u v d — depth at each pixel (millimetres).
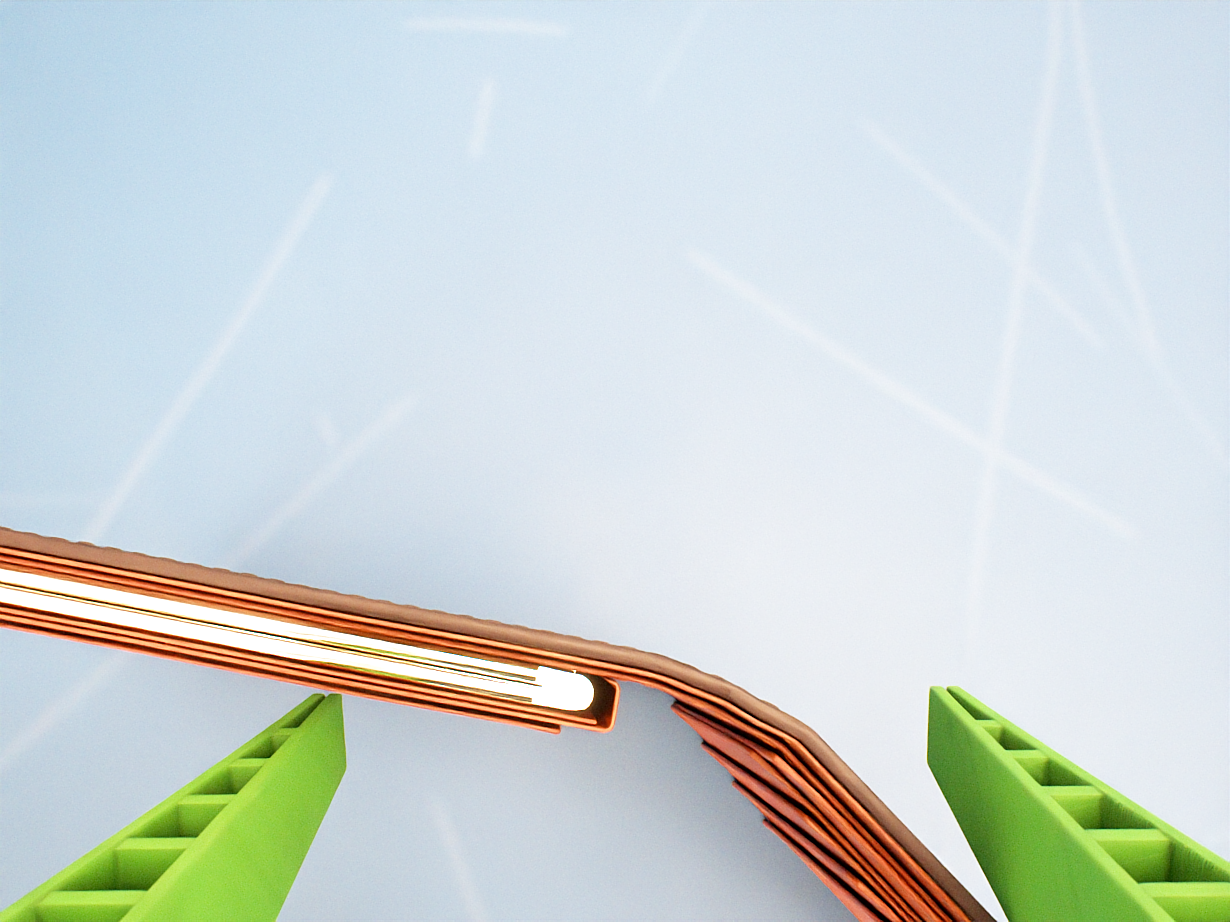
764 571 224
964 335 238
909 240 242
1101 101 252
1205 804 219
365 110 241
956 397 235
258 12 244
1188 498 233
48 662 212
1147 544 230
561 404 229
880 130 247
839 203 243
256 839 107
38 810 206
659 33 249
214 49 242
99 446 222
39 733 209
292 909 205
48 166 234
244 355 227
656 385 231
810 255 240
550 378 230
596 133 243
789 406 232
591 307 234
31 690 211
